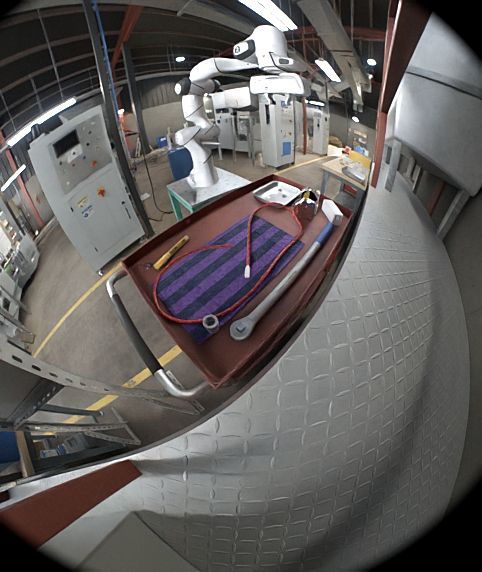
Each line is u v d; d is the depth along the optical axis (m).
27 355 0.106
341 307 0.243
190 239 0.506
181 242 0.483
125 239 1.587
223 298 0.377
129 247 1.785
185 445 0.136
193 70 0.278
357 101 2.336
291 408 0.163
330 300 0.255
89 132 0.635
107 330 1.199
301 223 0.506
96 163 0.900
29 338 1.047
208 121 0.633
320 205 0.567
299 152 3.708
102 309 1.330
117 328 1.210
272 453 0.115
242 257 0.439
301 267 0.380
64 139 0.494
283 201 0.585
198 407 0.828
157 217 2.060
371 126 3.244
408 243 0.302
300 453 0.102
